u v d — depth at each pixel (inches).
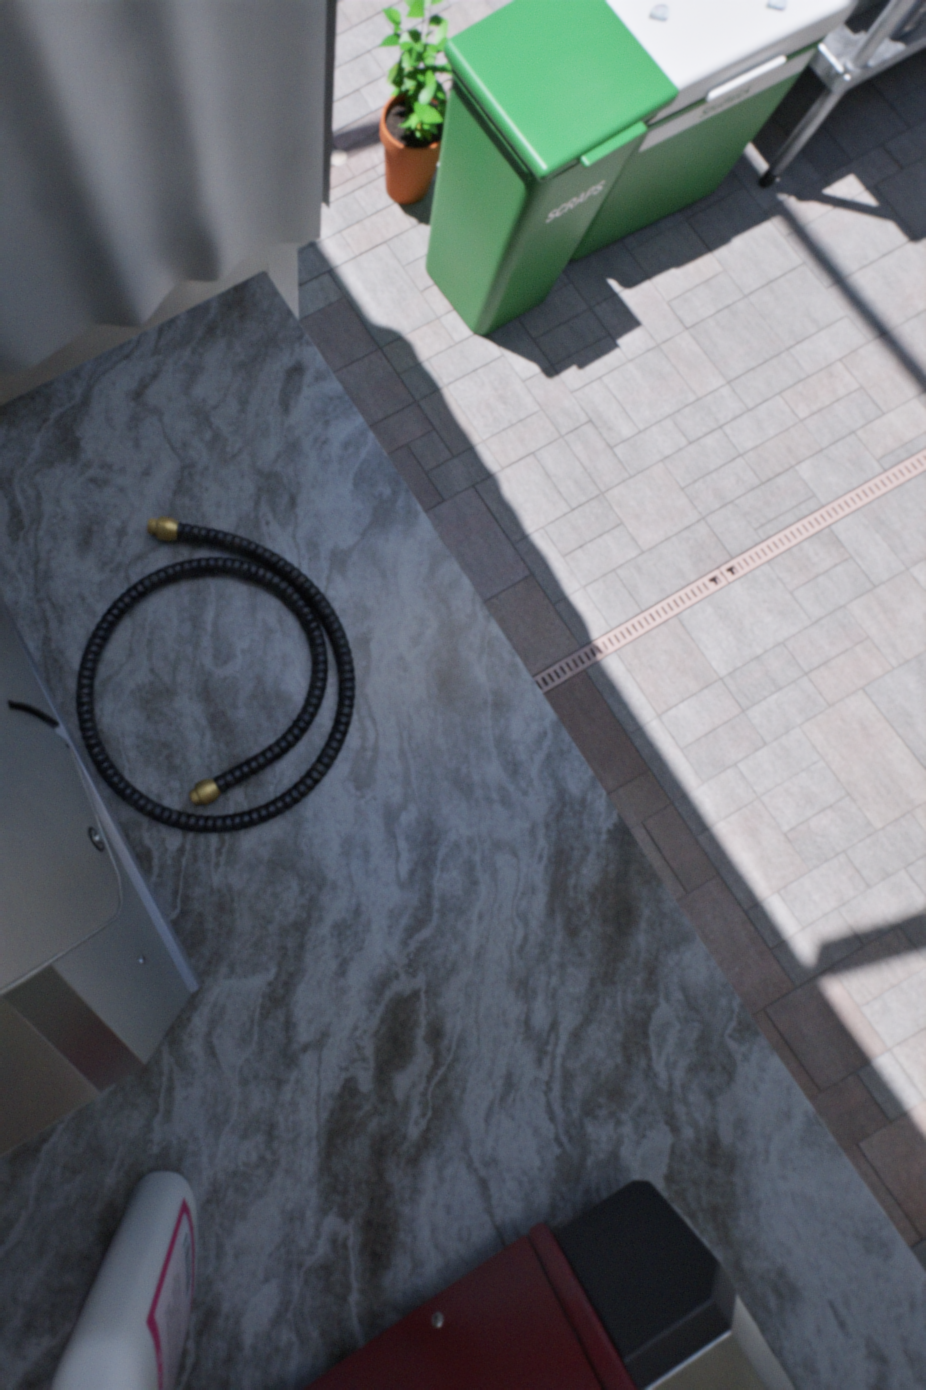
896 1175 51.36
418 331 63.86
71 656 20.98
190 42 16.97
